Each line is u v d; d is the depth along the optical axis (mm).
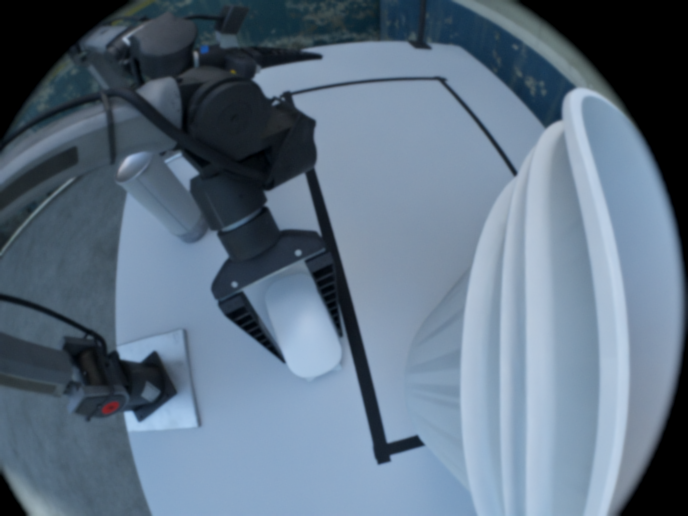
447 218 427
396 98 515
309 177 468
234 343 407
